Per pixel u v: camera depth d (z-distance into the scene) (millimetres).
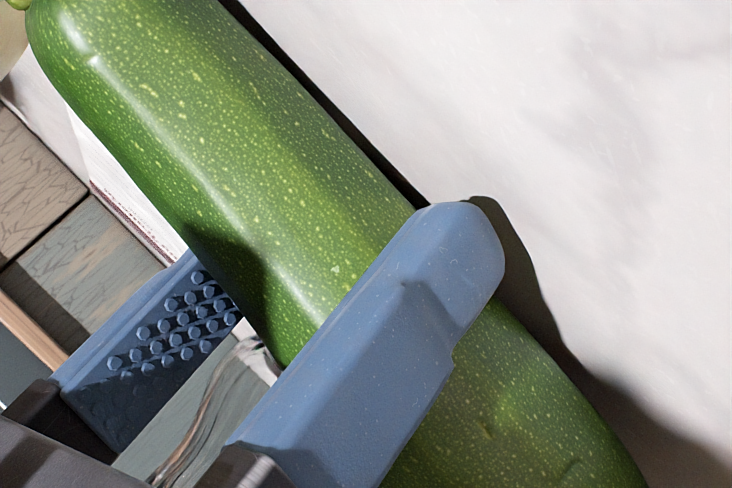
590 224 127
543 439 148
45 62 147
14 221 460
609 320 146
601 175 116
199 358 174
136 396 164
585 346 160
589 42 98
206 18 148
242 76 147
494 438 146
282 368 161
